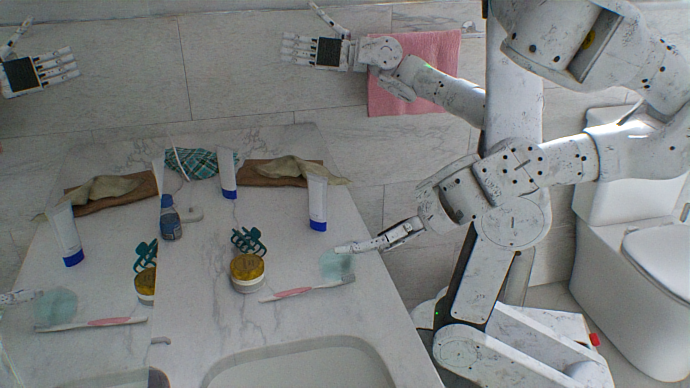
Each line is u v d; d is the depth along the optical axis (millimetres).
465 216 858
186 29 1465
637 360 1939
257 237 1117
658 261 1752
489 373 1379
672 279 1678
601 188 1908
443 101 1315
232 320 960
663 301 1704
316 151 1520
